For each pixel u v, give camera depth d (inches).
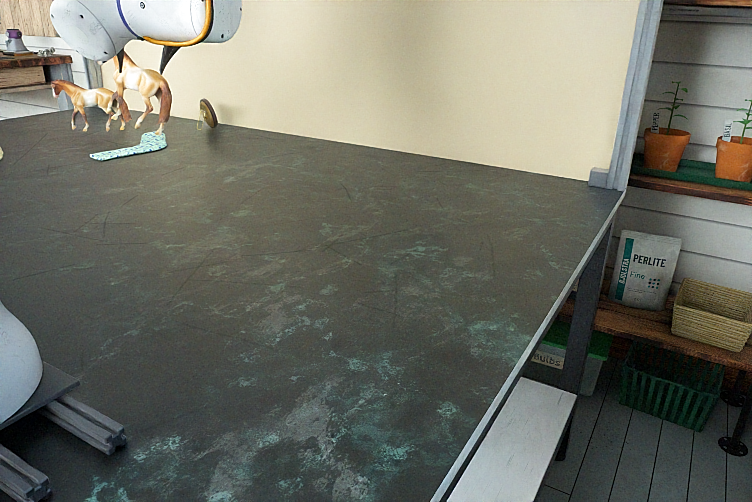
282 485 18.31
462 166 55.81
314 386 23.14
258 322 27.68
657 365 77.35
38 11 119.51
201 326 27.21
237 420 21.13
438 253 35.94
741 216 66.57
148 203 43.58
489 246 37.19
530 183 50.90
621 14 46.15
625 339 78.44
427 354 25.46
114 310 28.41
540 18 49.40
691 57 63.75
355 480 18.58
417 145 59.77
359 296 30.39
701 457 62.44
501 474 47.44
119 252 34.97
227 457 19.39
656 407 67.97
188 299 29.65
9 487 17.48
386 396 22.65
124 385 22.88
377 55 58.57
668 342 62.41
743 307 66.01
